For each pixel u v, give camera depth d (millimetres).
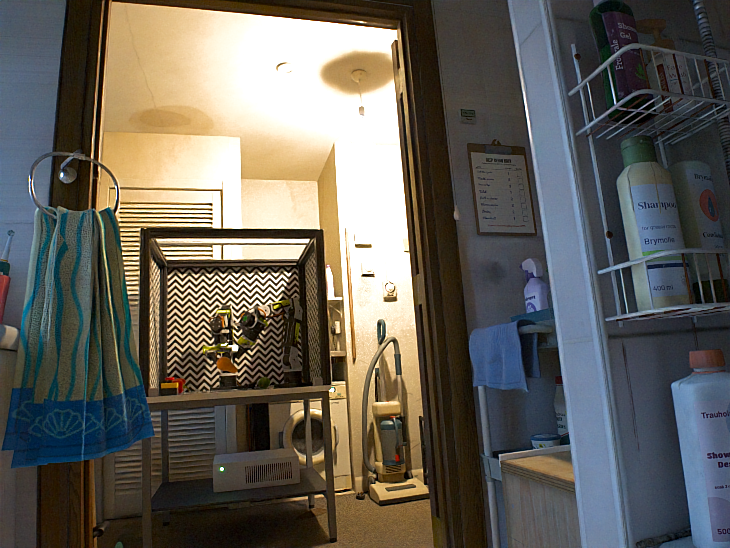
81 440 1047
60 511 1190
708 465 481
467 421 1502
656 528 535
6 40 1390
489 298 1623
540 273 1492
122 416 1168
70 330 1114
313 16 1738
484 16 1857
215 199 3261
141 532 2509
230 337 2761
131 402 1222
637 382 566
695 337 601
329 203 3779
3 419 1133
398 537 2230
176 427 2939
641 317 533
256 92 2866
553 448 890
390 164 3650
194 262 2933
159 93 2793
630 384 563
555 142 635
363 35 2433
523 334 1227
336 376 3631
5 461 1132
